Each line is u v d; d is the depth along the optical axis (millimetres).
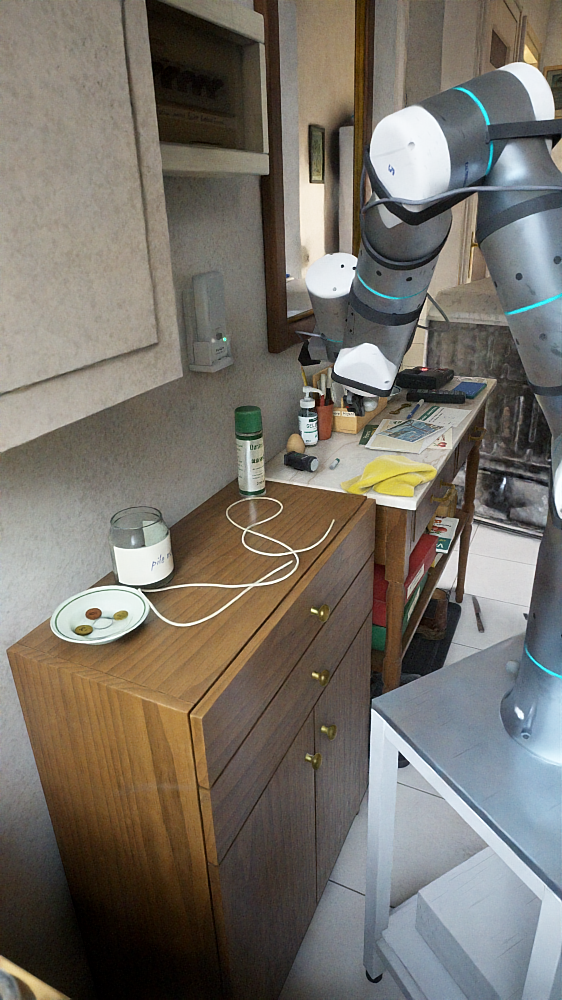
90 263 576
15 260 503
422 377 1844
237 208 1141
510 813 738
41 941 961
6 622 802
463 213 2776
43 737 834
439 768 802
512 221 657
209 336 1045
